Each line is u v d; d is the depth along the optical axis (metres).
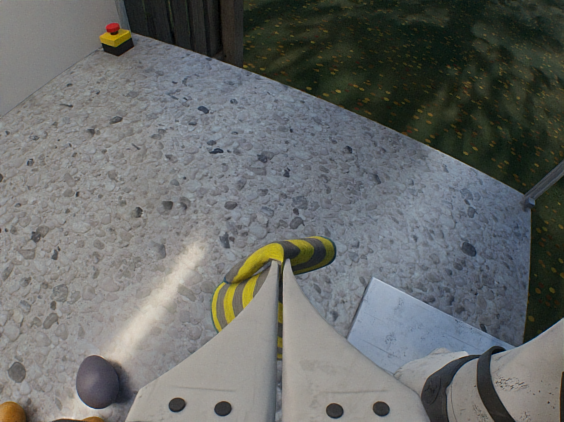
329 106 0.761
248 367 0.086
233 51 1.675
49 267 0.478
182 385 0.078
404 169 0.667
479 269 0.545
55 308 0.442
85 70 0.782
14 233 0.503
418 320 0.471
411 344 0.449
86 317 0.442
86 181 0.580
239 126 0.695
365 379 0.081
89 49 0.819
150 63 0.811
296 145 0.676
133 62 0.811
